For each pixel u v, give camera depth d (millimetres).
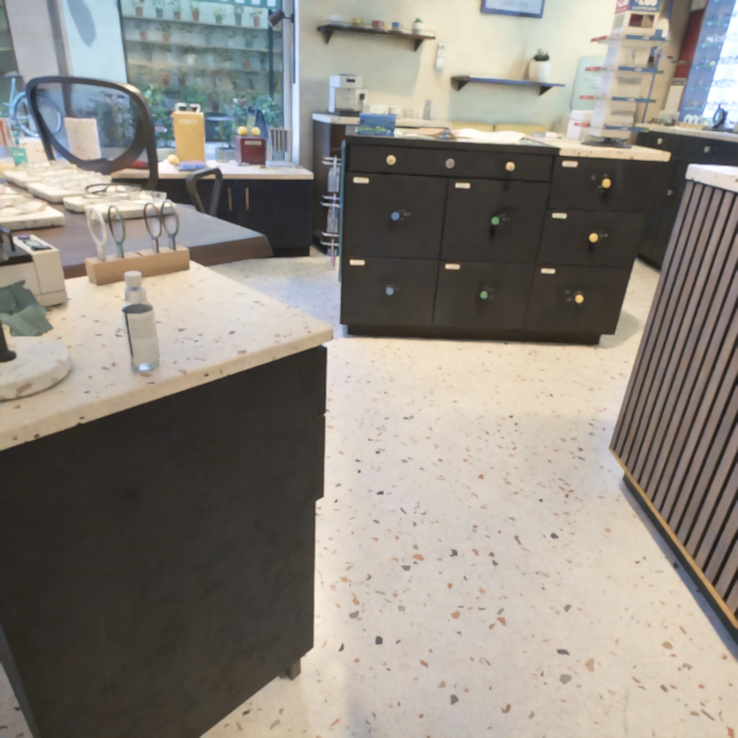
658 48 4396
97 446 596
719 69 3933
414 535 1464
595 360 2526
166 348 692
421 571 1355
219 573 802
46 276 770
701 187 1317
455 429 1939
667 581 1369
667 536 1484
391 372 2306
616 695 1098
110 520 640
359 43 3644
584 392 2240
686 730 1043
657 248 3897
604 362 2512
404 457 1774
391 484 1649
